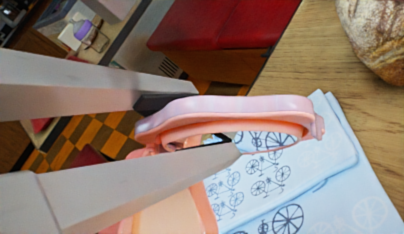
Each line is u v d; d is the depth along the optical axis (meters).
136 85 0.122
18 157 4.039
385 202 0.282
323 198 0.325
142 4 1.248
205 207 0.181
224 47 1.354
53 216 0.069
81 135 3.283
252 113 0.114
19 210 0.065
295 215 0.339
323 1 0.503
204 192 0.178
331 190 0.324
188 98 0.114
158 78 0.135
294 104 0.115
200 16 1.582
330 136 0.347
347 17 0.305
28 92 0.092
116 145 2.615
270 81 0.488
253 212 0.363
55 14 2.007
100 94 0.111
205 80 2.211
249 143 0.147
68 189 0.077
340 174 0.326
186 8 1.766
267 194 0.365
